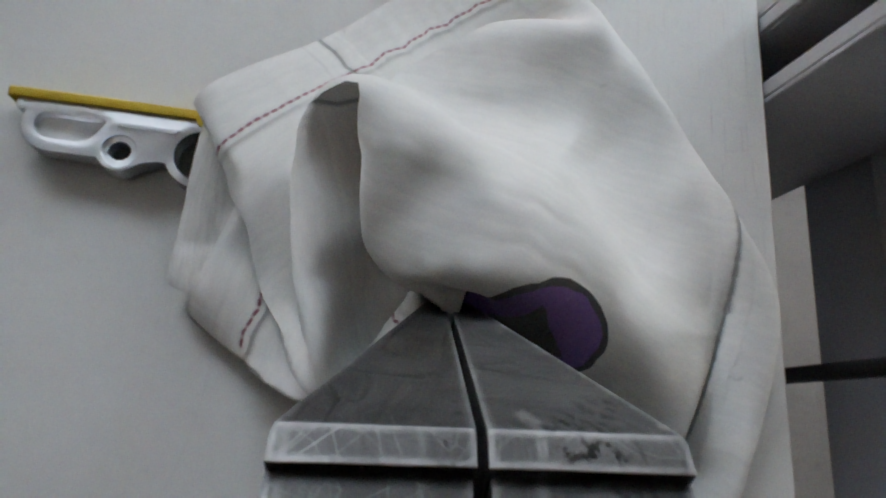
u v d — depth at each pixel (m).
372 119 0.149
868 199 0.287
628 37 0.238
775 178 0.310
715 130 0.235
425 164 0.149
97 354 0.168
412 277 0.151
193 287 0.169
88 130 0.178
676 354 0.177
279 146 0.178
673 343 0.177
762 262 0.204
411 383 0.097
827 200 0.310
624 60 0.217
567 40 0.208
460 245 0.147
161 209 0.182
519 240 0.149
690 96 0.236
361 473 0.076
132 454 0.163
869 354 0.275
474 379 0.101
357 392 0.091
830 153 0.281
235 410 0.171
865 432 0.271
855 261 0.289
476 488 0.089
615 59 0.215
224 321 0.170
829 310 0.299
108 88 0.188
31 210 0.174
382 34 0.209
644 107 0.218
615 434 0.080
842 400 0.285
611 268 0.163
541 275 0.150
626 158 0.211
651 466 0.078
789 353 0.834
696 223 0.206
